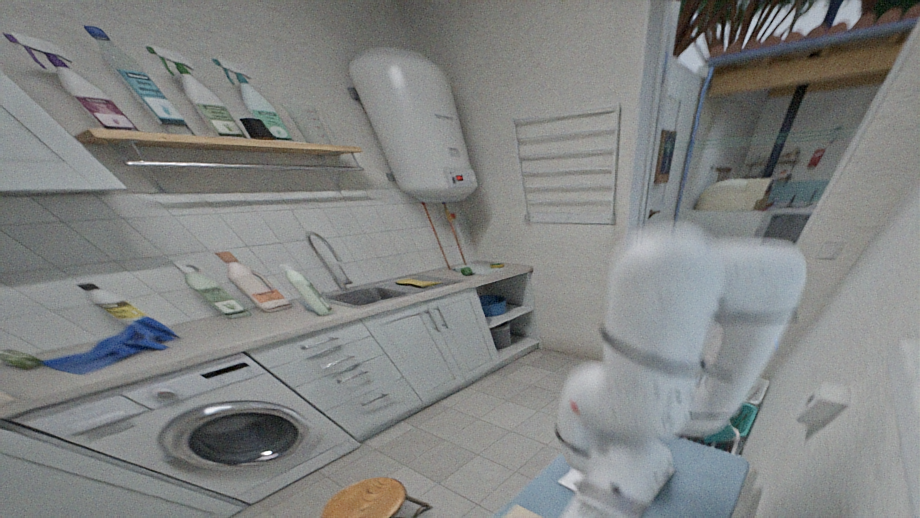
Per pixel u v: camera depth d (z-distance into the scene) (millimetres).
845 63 3310
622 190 1556
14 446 887
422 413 2079
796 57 3896
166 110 1019
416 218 1912
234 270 1293
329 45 1313
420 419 2024
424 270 2112
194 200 1227
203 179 1223
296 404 1423
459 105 1615
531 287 2347
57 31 899
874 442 353
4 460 889
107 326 1207
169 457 1151
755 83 3703
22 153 812
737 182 4785
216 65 1072
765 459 798
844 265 1365
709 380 354
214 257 1339
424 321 1742
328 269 1624
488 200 1963
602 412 252
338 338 1395
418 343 1788
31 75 900
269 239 1446
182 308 1337
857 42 3406
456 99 1600
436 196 1671
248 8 1122
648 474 281
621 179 1521
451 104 1440
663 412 231
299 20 1222
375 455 1756
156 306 1279
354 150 1381
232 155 1251
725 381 325
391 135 1431
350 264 1752
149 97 985
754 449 1020
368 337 1537
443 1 1328
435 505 1466
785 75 3555
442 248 2016
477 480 1586
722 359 322
